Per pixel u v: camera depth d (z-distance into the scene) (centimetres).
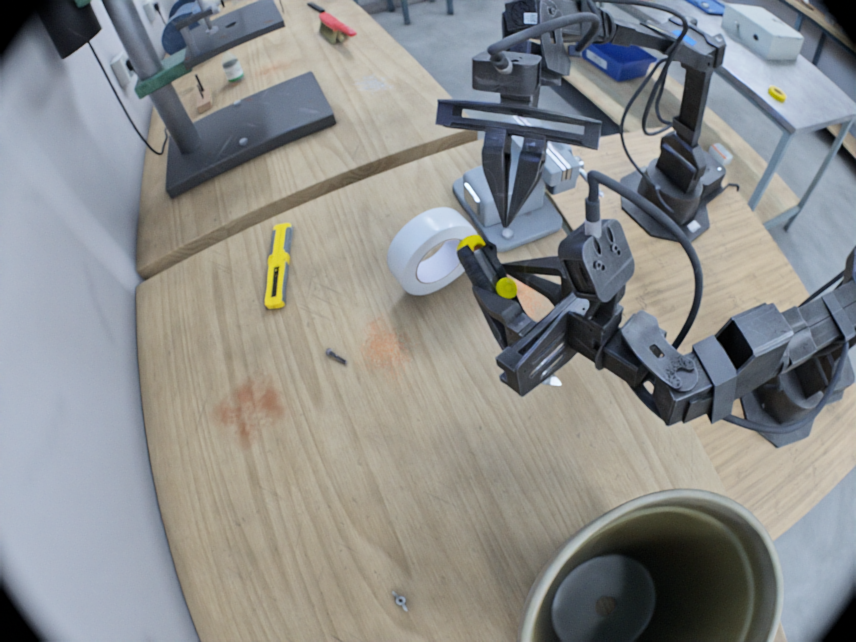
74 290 53.2
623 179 87.9
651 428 54.5
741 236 79.8
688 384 28.8
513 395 58.9
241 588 48.8
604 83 203.1
